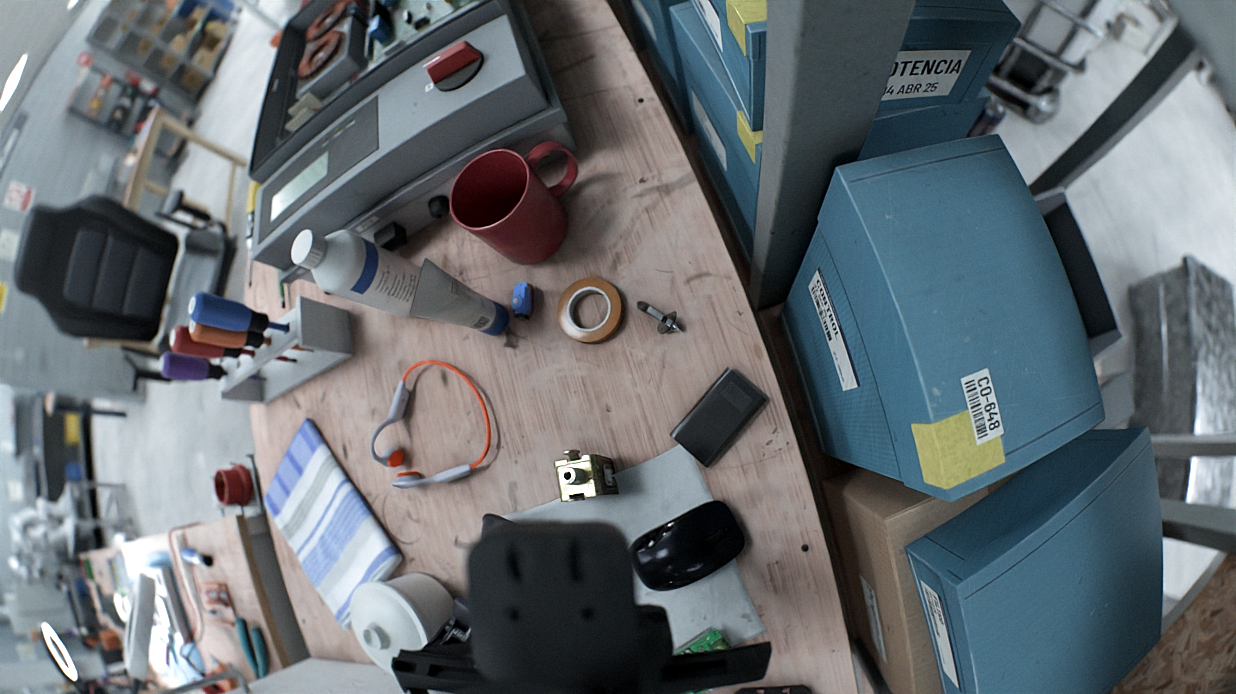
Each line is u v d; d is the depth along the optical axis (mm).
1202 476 448
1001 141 193
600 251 437
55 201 1167
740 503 377
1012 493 245
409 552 447
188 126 2538
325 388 505
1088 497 171
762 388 386
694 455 381
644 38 623
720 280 407
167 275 1139
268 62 2207
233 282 1804
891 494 346
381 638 332
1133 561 147
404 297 441
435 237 489
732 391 380
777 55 169
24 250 452
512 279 456
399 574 447
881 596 339
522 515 421
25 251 457
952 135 334
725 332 400
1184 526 209
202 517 1703
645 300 421
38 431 1782
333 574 453
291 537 472
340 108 386
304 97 441
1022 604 174
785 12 137
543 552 112
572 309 432
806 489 365
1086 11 470
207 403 1761
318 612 473
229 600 460
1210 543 150
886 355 235
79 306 761
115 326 921
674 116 658
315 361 506
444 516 441
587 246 441
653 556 352
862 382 298
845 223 236
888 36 141
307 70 450
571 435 420
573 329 421
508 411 438
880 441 286
